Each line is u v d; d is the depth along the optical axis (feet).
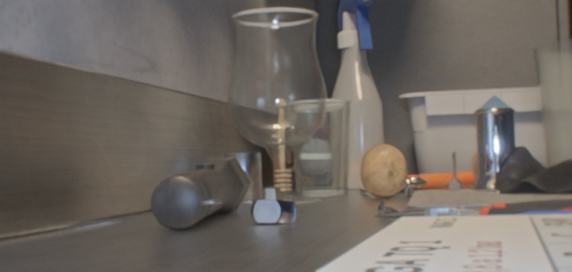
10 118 1.398
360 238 1.154
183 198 1.386
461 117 3.434
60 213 1.560
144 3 2.172
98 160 1.735
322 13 4.879
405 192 2.390
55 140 1.552
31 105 1.469
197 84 2.595
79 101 1.658
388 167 2.243
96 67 1.864
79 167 1.646
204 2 2.704
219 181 1.613
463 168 3.453
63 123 1.586
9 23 1.504
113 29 1.966
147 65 2.176
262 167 3.199
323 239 1.157
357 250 0.669
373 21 4.816
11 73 1.407
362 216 1.600
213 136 2.567
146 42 2.176
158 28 2.269
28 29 1.571
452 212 1.406
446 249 0.656
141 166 1.971
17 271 0.901
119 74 1.991
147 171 2.008
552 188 2.168
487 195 2.207
